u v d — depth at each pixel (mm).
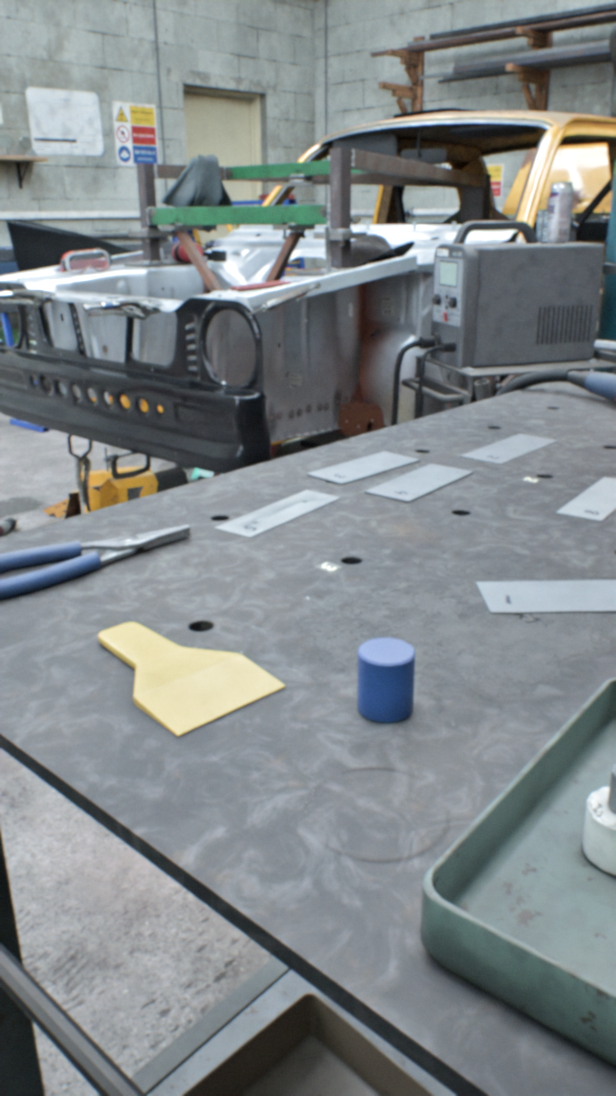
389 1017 283
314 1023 988
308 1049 983
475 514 756
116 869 1566
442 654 515
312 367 2917
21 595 603
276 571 639
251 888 338
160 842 363
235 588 611
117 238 6763
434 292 2653
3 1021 753
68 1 6039
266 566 648
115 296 2759
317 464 912
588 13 5871
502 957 279
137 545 669
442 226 3210
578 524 729
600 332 2797
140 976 1345
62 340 3089
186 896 1502
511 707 460
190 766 414
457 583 613
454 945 291
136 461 4180
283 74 7596
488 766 411
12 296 2754
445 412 1145
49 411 2940
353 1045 941
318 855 355
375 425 3116
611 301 2724
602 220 4768
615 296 2707
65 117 6216
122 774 408
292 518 748
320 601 589
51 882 1537
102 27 6267
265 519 746
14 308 4730
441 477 856
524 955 272
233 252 3614
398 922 321
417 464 908
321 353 2946
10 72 5860
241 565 651
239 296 2264
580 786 391
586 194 4939
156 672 487
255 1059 935
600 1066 266
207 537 708
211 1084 891
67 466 4109
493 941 279
